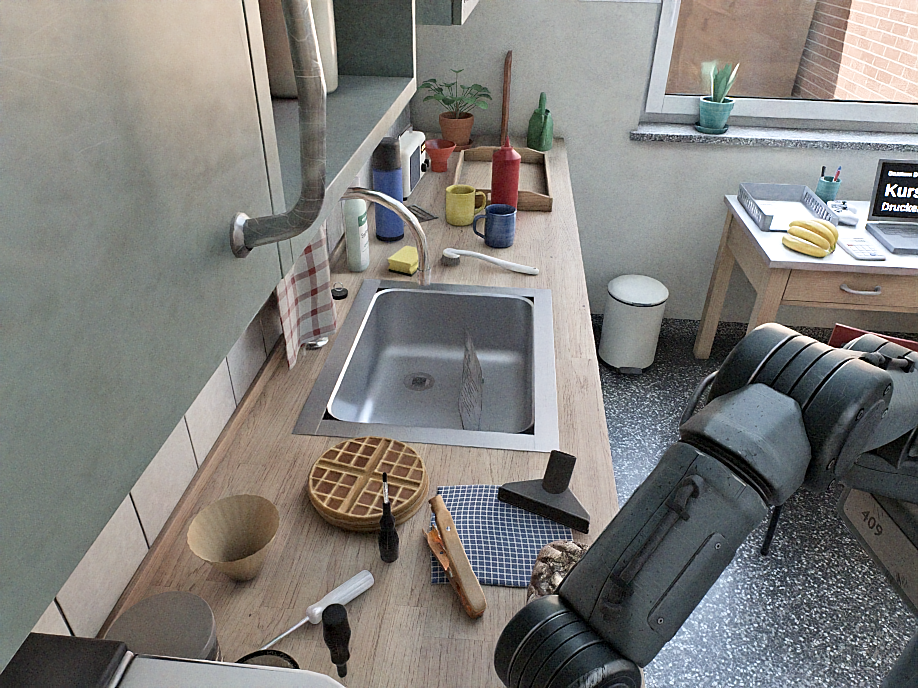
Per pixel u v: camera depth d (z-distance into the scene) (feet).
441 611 2.723
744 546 6.840
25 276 0.559
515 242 5.903
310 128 0.875
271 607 2.724
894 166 7.568
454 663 2.532
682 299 9.963
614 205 9.273
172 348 0.813
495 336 5.243
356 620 2.680
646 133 8.615
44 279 0.582
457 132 8.083
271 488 3.294
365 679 2.472
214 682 1.401
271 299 4.097
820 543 6.892
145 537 2.802
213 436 3.392
